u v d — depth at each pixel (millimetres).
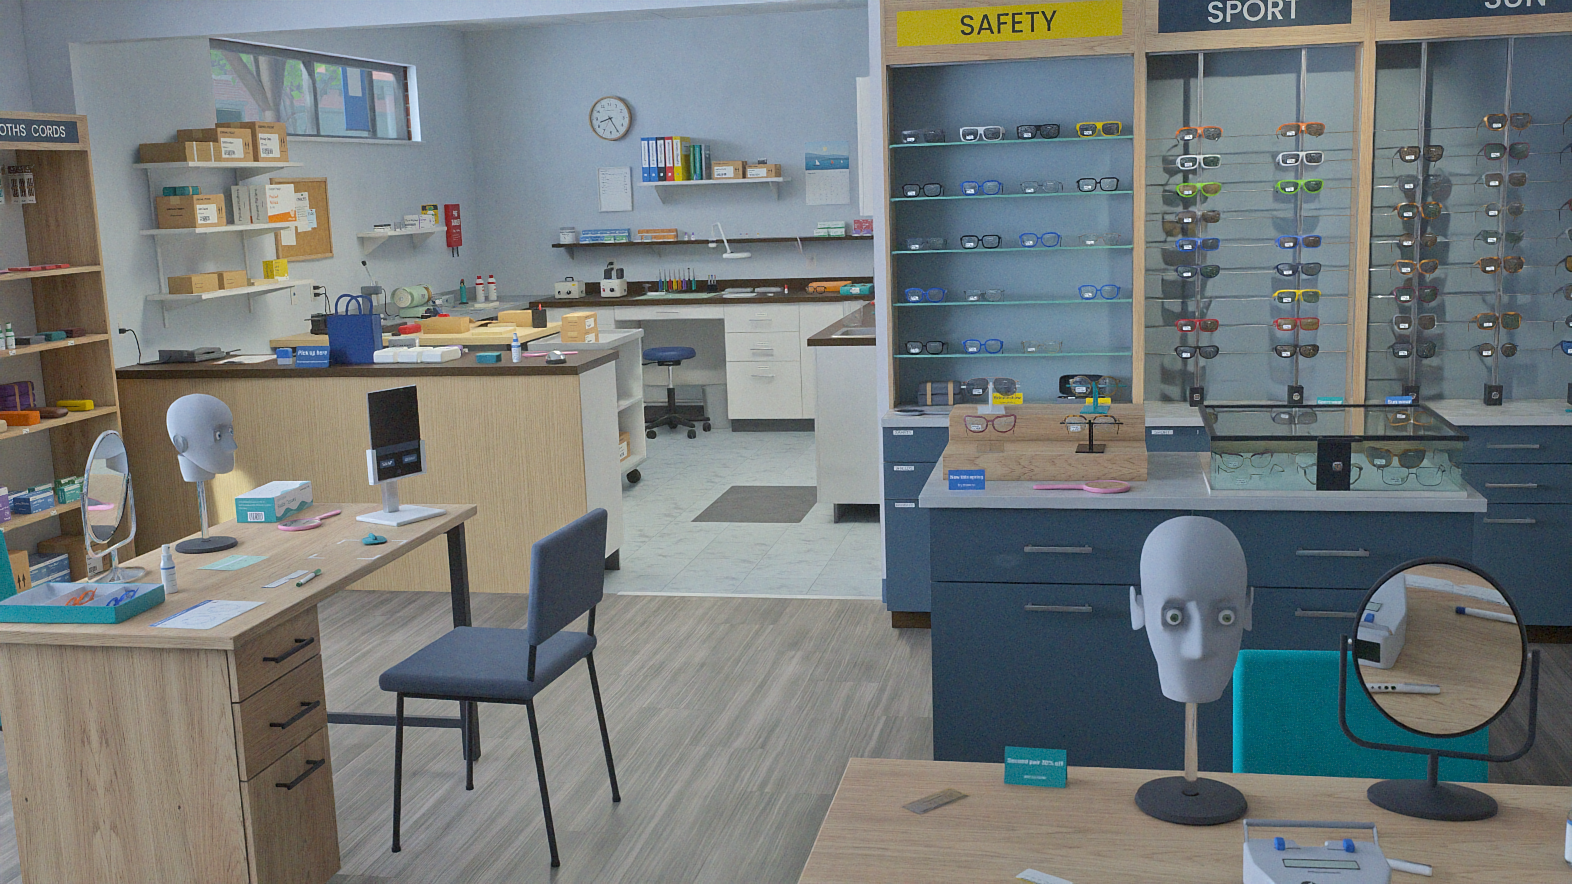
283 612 3389
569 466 6246
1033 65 5561
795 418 10195
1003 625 3807
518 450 6276
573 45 10592
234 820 3307
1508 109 5151
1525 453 5114
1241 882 1947
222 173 7774
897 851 2070
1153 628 2100
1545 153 5205
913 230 5750
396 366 6314
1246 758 2676
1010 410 4143
